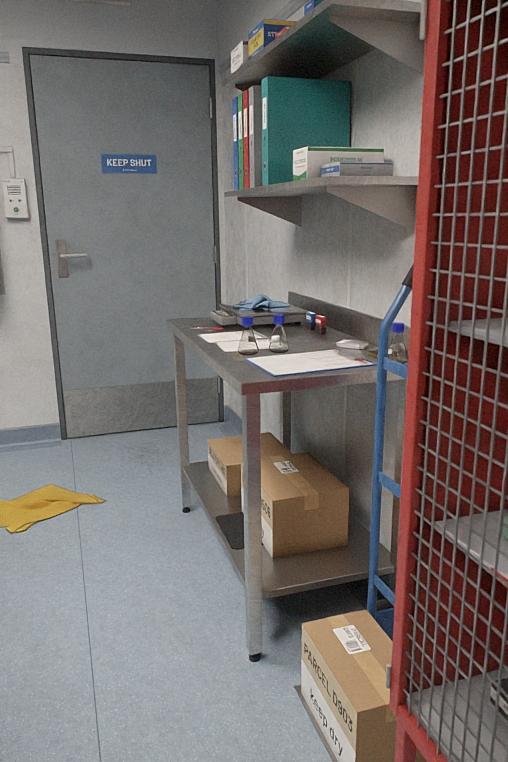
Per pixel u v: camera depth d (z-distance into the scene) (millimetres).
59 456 3402
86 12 3143
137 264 3532
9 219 3271
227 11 3190
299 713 1625
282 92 1917
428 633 1133
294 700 1668
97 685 1731
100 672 1780
